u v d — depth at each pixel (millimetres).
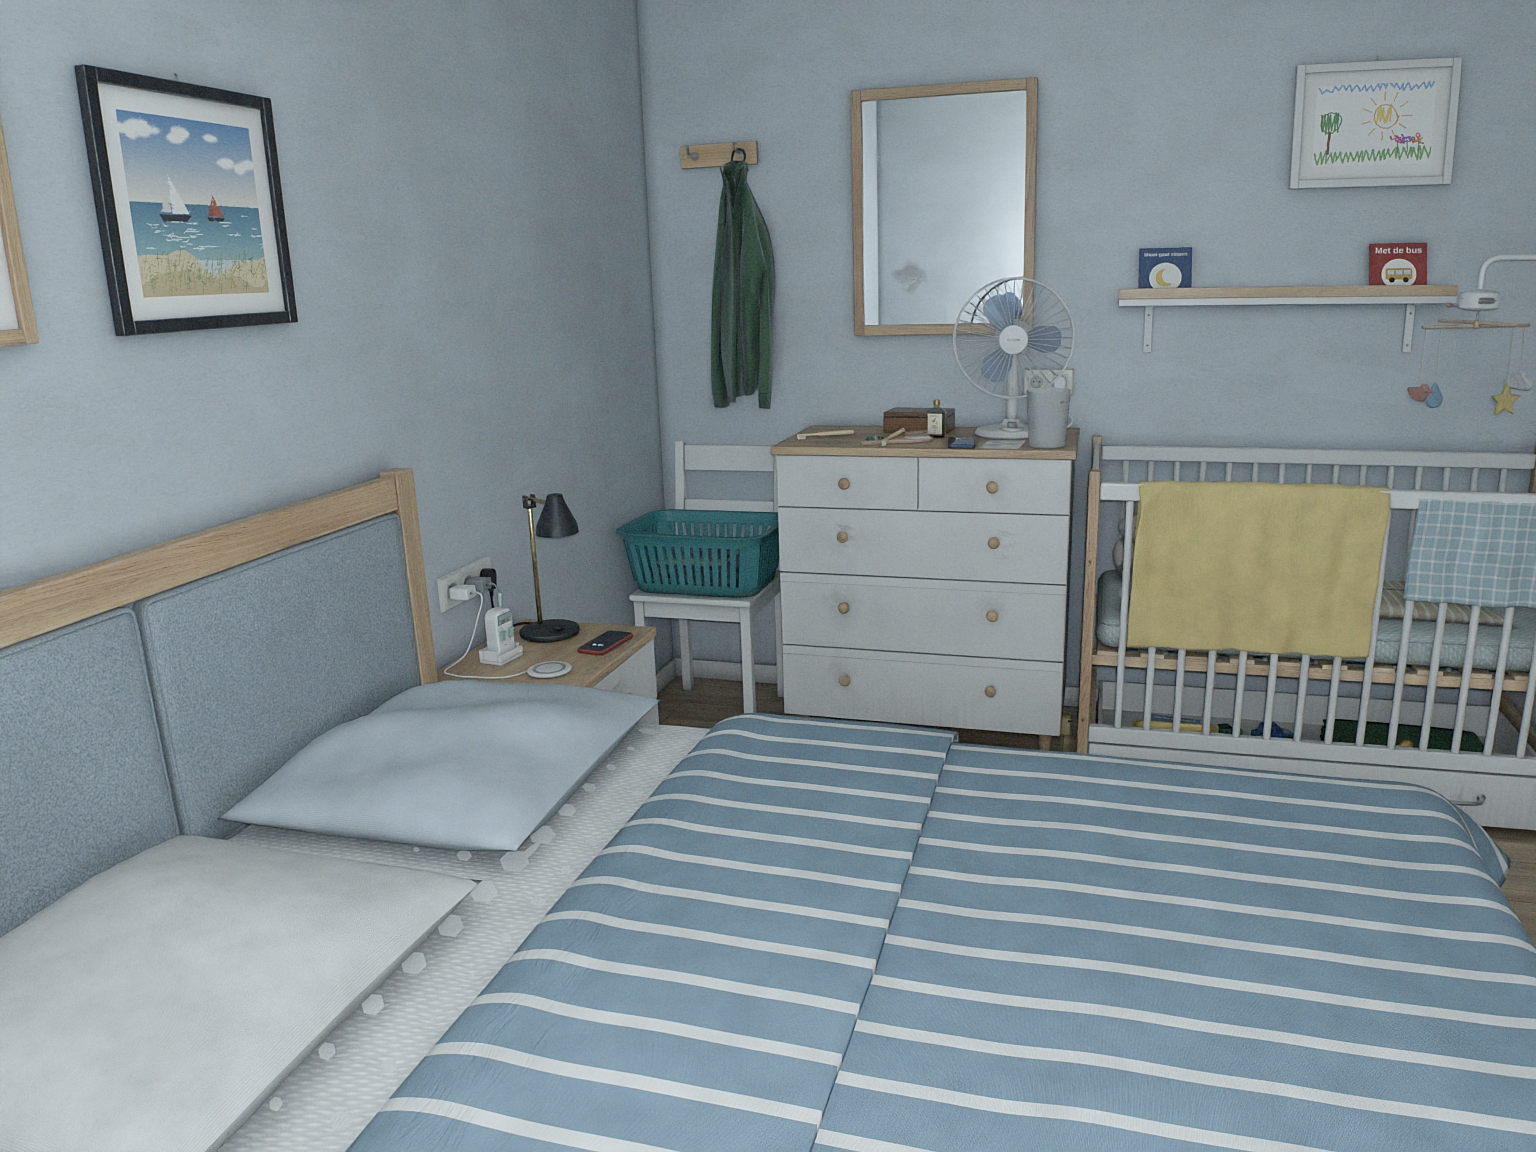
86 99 1554
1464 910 1433
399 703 2112
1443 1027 1209
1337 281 3046
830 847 1610
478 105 2588
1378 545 2573
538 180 2882
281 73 1958
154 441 1735
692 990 1288
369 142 2210
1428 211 2933
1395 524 3166
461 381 2584
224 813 1824
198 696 1763
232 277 1861
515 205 2777
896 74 3246
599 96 3198
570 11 2998
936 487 3058
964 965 1362
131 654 1632
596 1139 1065
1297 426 3177
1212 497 2648
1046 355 3334
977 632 3133
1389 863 1559
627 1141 1061
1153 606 2769
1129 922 1433
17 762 1440
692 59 3408
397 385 2347
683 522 3712
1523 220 2870
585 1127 1081
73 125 1556
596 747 1939
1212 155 3056
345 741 1888
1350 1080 1134
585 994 1287
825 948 1366
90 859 1568
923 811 1713
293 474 2051
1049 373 3336
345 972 1289
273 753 1928
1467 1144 1039
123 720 1616
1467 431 3046
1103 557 3443
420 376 2426
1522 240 2883
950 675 3191
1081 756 1943
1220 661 2799
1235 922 1426
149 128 1673
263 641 1899
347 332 2180
